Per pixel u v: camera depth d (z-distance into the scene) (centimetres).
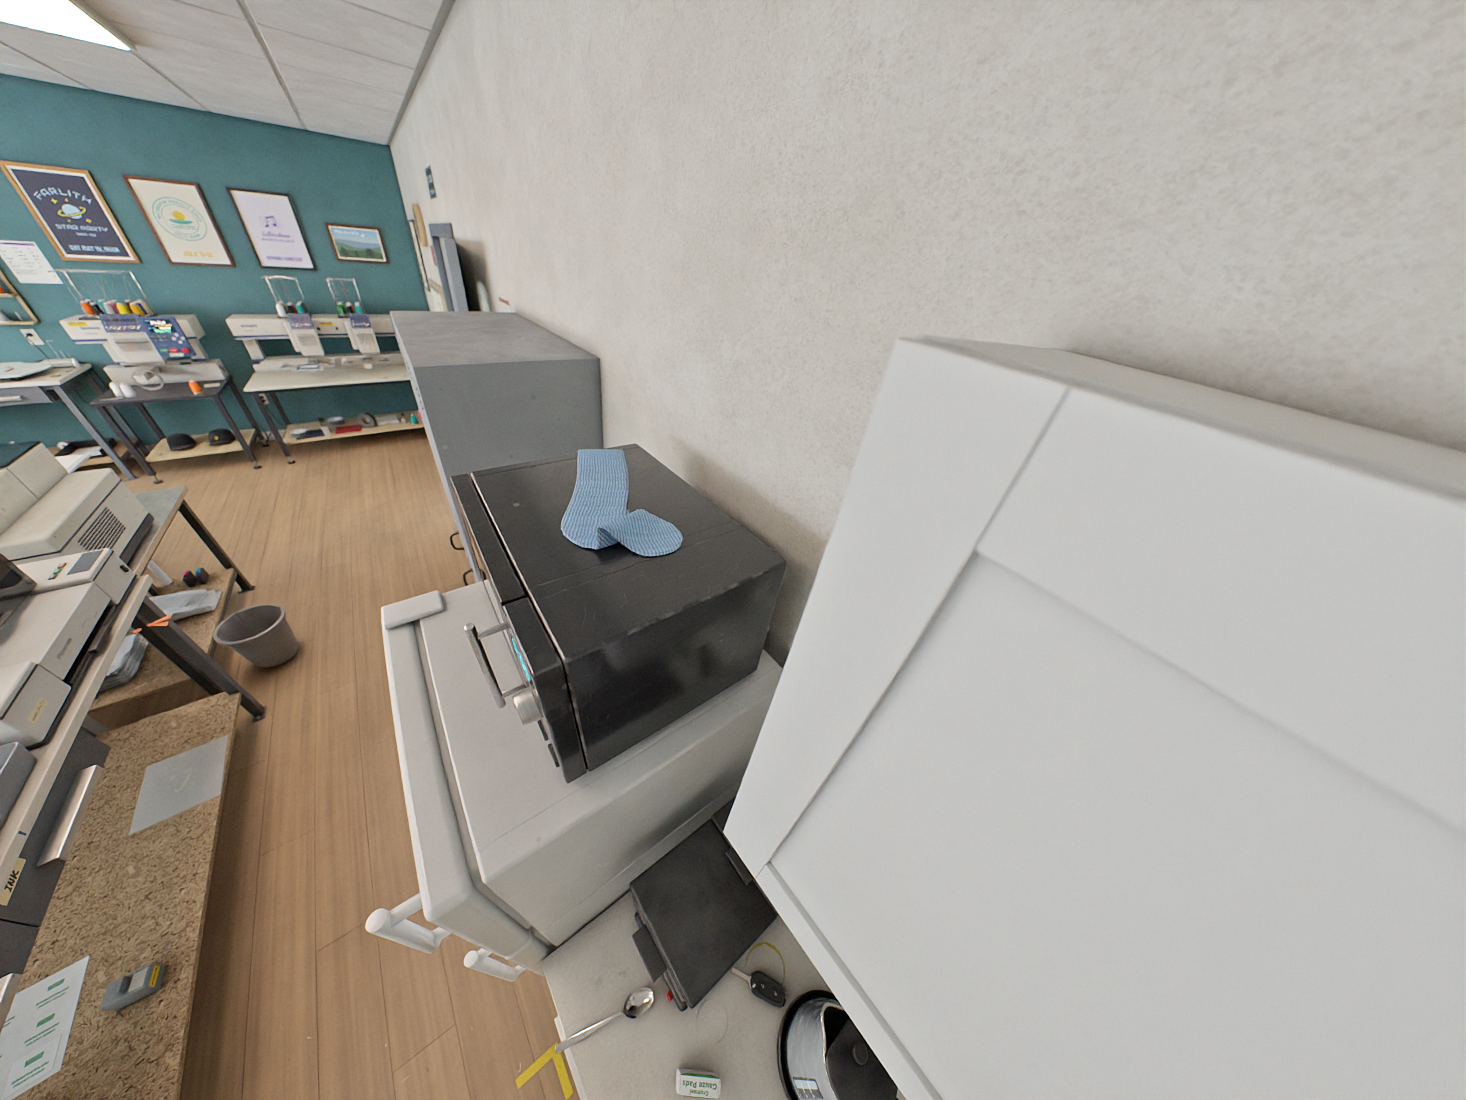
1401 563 8.3
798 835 37.8
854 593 22.4
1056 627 15.4
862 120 39.6
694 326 72.0
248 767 162.0
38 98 228.8
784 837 38.7
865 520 20.4
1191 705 12.6
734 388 68.6
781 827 38.4
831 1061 54.4
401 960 124.5
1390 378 21.0
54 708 91.8
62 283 270.9
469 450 98.6
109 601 118.9
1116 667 14.1
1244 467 9.9
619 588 47.0
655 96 61.8
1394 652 8.6
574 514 57.5
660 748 58.7
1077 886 17.4
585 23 70.1
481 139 135.2
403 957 125.2
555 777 53.2
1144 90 24.9
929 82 34.2
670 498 65.6
